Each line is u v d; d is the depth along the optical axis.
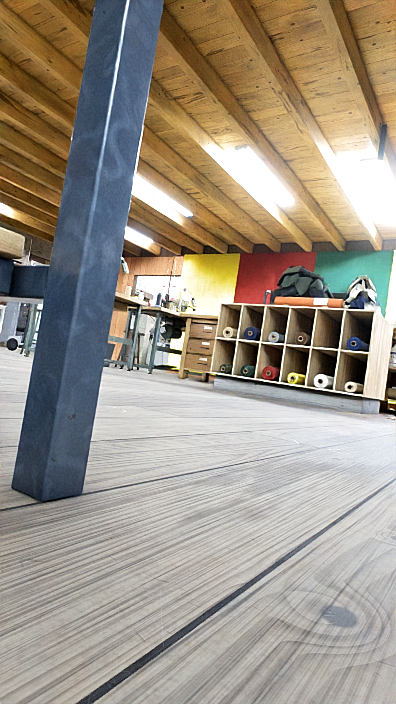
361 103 3.904
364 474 0.646
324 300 3.302
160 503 0.360
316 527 0.360
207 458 0.582
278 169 5.388
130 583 0.222
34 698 0.140
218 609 0.211
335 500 0.461
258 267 8.827
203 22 3.528
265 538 0.317
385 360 3.496
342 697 0.163
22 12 3.720
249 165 5.579
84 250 0.330
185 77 4.224
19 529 0.266
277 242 8.541
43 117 5.360
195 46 3.799
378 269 7.584
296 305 3.422
